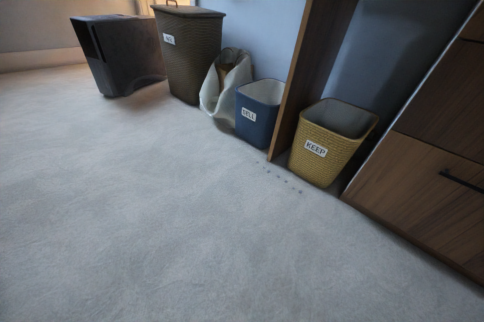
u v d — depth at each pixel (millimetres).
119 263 632
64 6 1669
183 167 984
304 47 713
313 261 696
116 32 1287
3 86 1429
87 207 769
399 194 671
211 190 891
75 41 1829
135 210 779
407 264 720
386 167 661
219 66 1273
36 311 526
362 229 813
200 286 605
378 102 990
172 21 1149
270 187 939
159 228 733
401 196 670
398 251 755
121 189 849
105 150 1023
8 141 1005
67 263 618
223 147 1137
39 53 1690
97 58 1257
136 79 1539
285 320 562
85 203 782
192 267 644
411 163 606
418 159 589
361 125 994
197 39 1192
